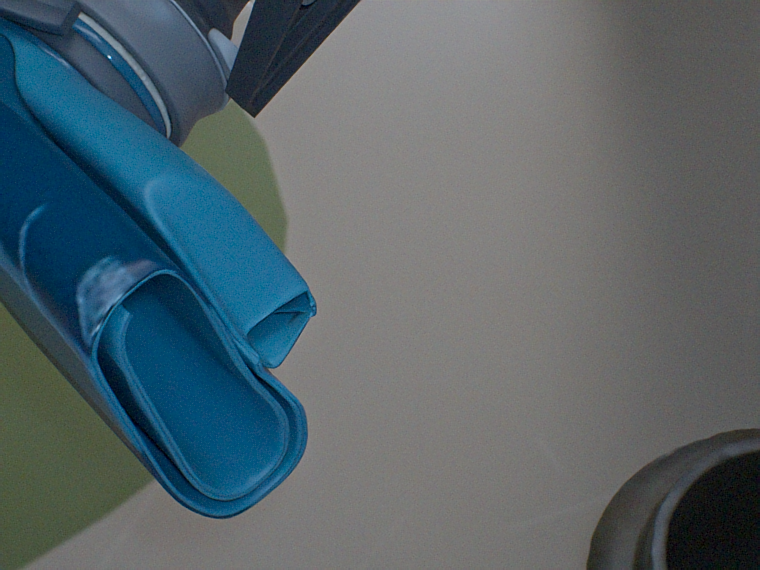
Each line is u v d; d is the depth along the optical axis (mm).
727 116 866
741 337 817
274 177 838
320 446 784
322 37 483
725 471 576
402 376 800
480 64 870
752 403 804
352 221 830
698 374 808
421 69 867
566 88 867
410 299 816
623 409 799
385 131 851
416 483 779
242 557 761
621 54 877
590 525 776
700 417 799
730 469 576
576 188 844
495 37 877
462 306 816
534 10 885
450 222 833
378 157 845
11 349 795
